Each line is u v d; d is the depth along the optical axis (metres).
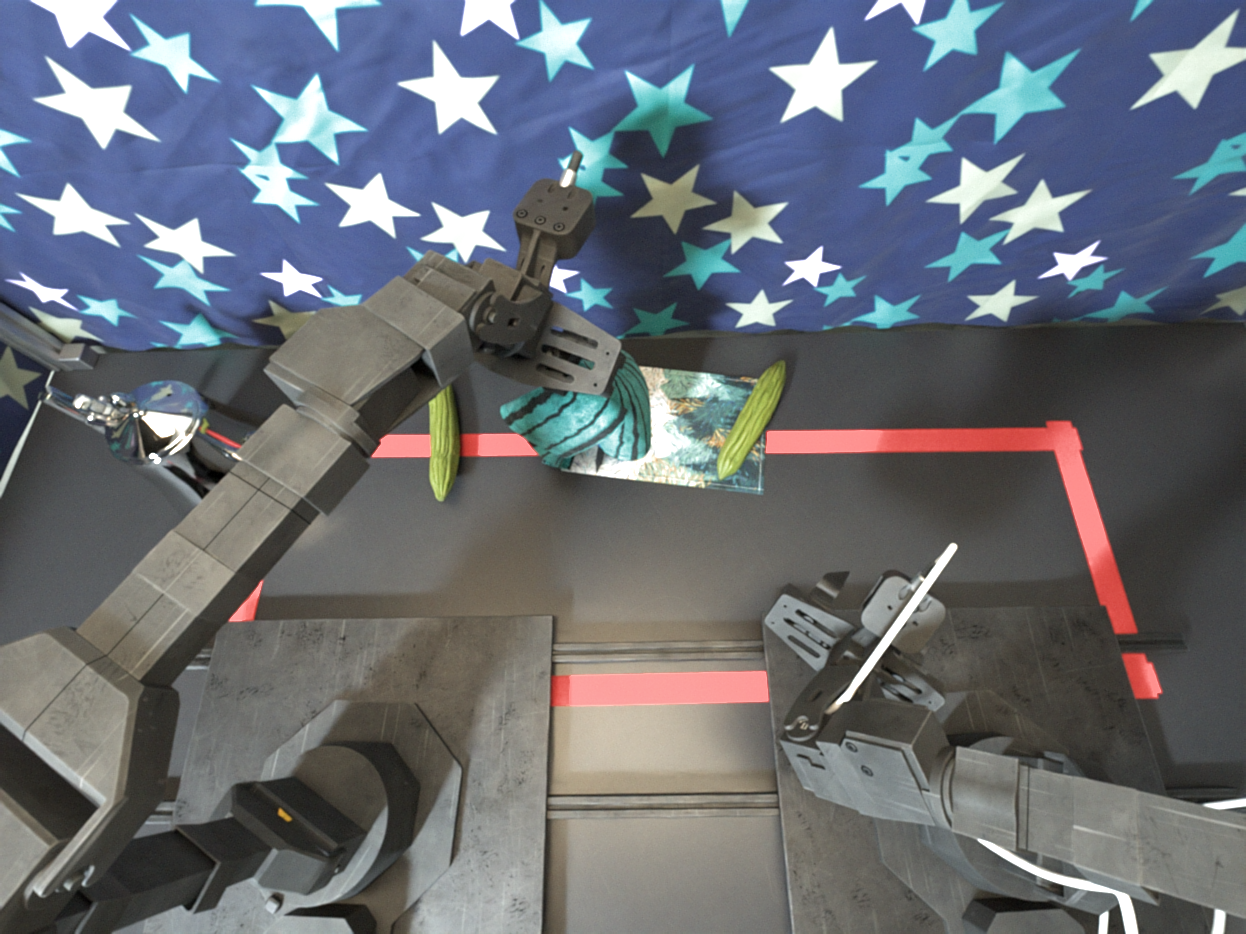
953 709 0.627
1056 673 0.647
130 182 0.608
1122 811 0.296
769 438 0.793
